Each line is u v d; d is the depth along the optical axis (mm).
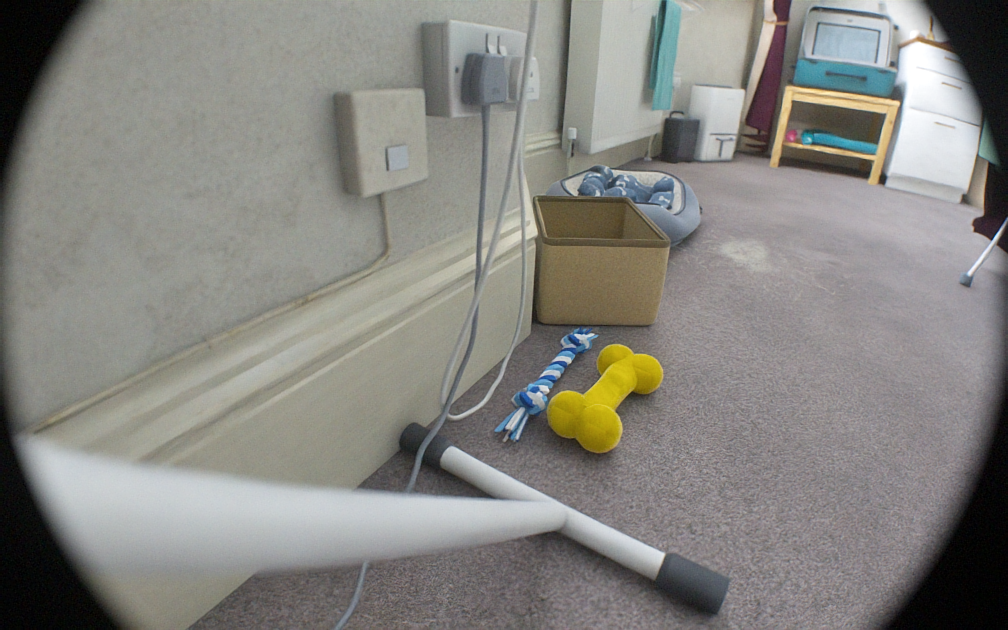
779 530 413
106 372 252
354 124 339
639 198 1203
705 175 1979
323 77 330
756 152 2725
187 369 295
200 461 300
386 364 451
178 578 300
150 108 237
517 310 676
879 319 805
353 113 335
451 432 536
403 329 459
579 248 698
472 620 342
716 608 329
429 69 410
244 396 319
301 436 379
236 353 324
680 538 411
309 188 348
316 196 356
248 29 272
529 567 386
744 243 1171
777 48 2210
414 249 474
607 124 1544
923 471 464
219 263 301
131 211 244
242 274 319
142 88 230
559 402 514
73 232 219
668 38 1684
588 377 639
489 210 577
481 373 631
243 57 275
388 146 372
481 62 402
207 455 304
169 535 85
